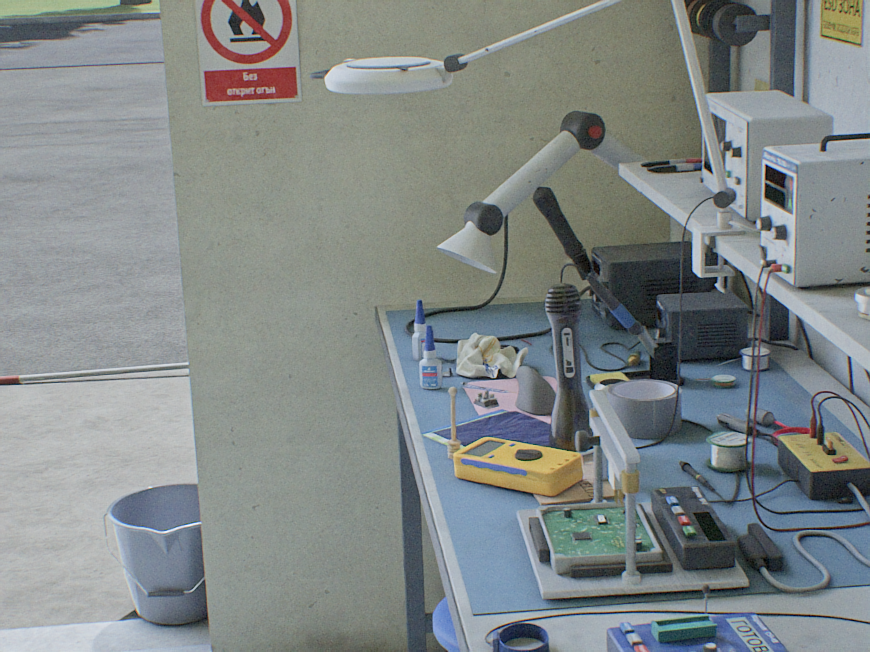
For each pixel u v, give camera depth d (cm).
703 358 288.5
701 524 203.2
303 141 332.5
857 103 264.2
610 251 316.4
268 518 353.1
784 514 218.5
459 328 316.8
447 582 202.4
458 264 342.5
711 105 255.3
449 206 339.1
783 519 216.8
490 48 240.8
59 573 424.7
